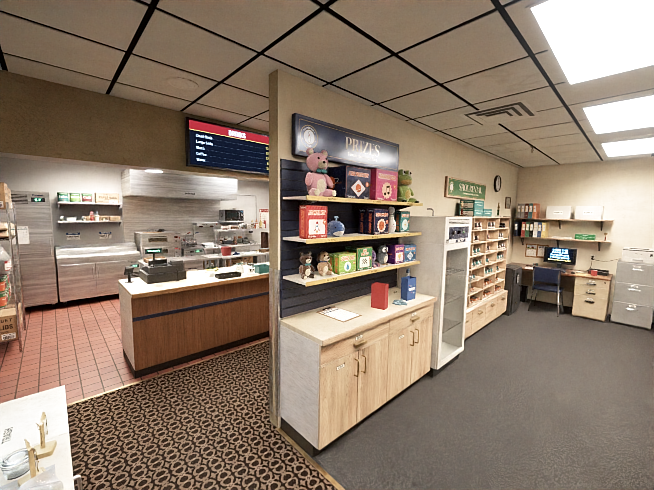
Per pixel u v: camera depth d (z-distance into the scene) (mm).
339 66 2043
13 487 905
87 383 2943
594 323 4857
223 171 3400
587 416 2586
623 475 2000
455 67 2029
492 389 2962
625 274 4725
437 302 3054
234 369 3251
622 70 2019
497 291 4937
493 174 5231
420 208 3608
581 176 5503
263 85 2373
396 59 1937
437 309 3058
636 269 4605
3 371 3131
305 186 2331
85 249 5505
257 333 3952
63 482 927
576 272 5323
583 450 2208
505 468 2039
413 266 3233
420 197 3586
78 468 1979
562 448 2223
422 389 2941
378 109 2873
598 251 5393
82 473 1943
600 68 1998
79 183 5708
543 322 4862
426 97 2558
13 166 5095
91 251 5568
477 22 1551
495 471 2013
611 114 2883
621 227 5157
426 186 3662
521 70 2055
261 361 3435
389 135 3056
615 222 5209
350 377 2203
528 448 2218
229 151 3375
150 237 6007
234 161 3426
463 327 3496
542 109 2795
